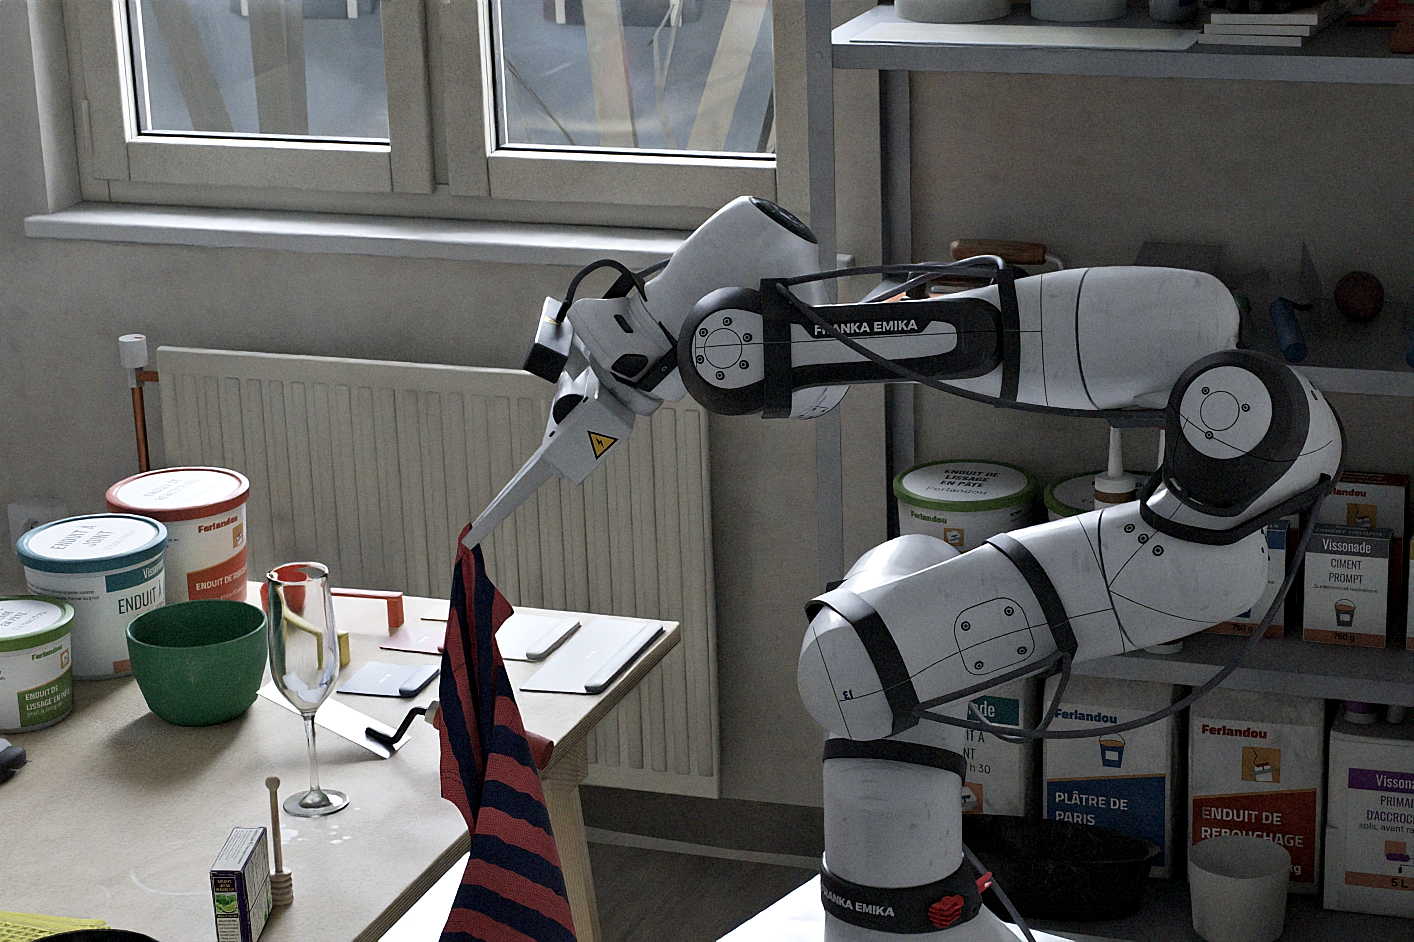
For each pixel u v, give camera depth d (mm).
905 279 3940
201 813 2635
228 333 4362
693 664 4138
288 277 4300
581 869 2953
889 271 2326
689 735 4174
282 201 4364
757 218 2415
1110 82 3806
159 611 2881
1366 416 3822
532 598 4190
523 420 4111
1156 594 2238
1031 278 2326
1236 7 3450
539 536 4159
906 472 3948
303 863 2529
